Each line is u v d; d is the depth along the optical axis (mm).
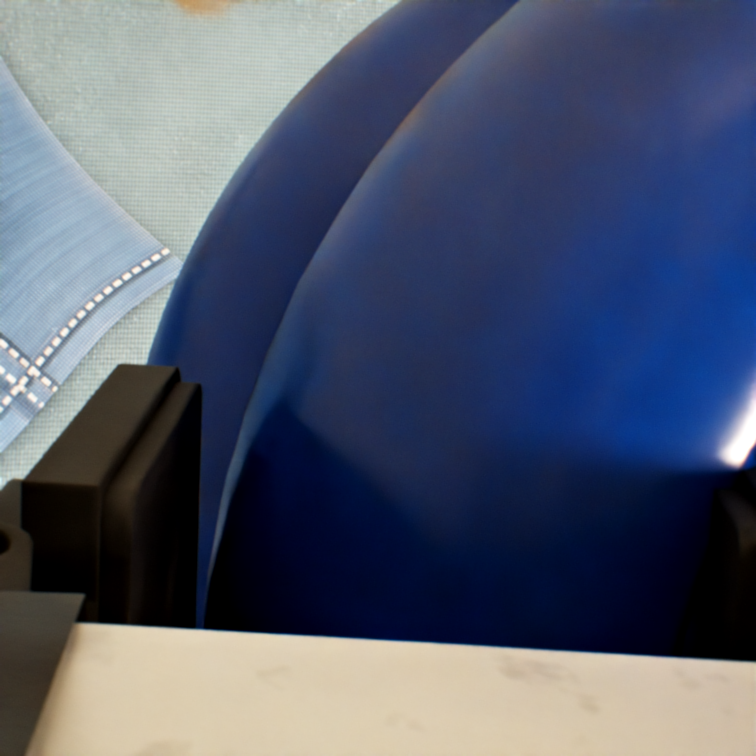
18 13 494
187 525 143
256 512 138
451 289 127
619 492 121
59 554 111
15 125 484
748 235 122
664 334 121
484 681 68
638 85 127
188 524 144
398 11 188
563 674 70
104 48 502
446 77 146
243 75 519
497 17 180
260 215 180
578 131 127
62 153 487
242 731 60
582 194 125
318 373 135
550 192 126
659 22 130
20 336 472
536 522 121
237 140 514
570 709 65
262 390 144
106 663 68
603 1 135
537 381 122
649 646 122
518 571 122
